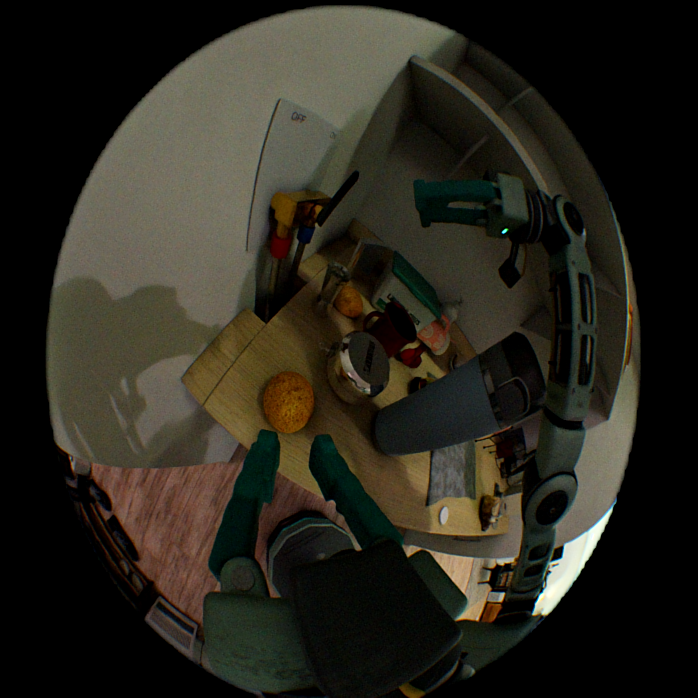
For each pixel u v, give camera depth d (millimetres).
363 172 304
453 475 326
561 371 82
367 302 428
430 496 267
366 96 95
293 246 288
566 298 66
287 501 825
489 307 484
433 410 168
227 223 118
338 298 341
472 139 133
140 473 367
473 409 127
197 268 115
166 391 134
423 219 178
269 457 95
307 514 765
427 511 254
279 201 142
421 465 297
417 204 139
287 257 295
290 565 482
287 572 456
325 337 311
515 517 402
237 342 222
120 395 57
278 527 667
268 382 225
